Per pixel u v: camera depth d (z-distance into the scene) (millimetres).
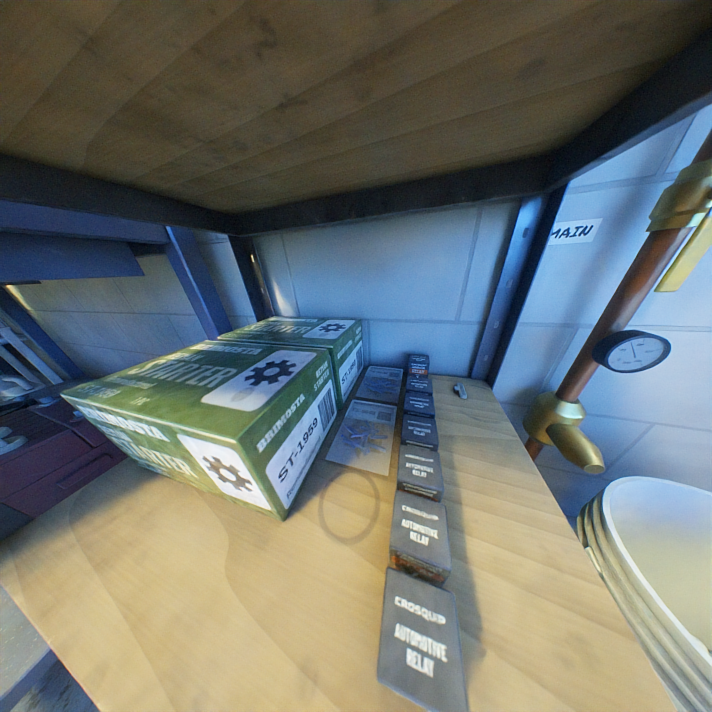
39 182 184
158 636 132
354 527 182
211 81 116
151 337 764
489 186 249
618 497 313
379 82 123
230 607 142
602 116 164
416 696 85
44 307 943
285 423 178
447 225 307
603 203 248
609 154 159
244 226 380
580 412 314
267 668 119
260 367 220
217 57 104
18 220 232
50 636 135
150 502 213
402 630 100
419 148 196
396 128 165
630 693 107
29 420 407
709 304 262
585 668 114
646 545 338
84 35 91
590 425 392
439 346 410
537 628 127
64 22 86
